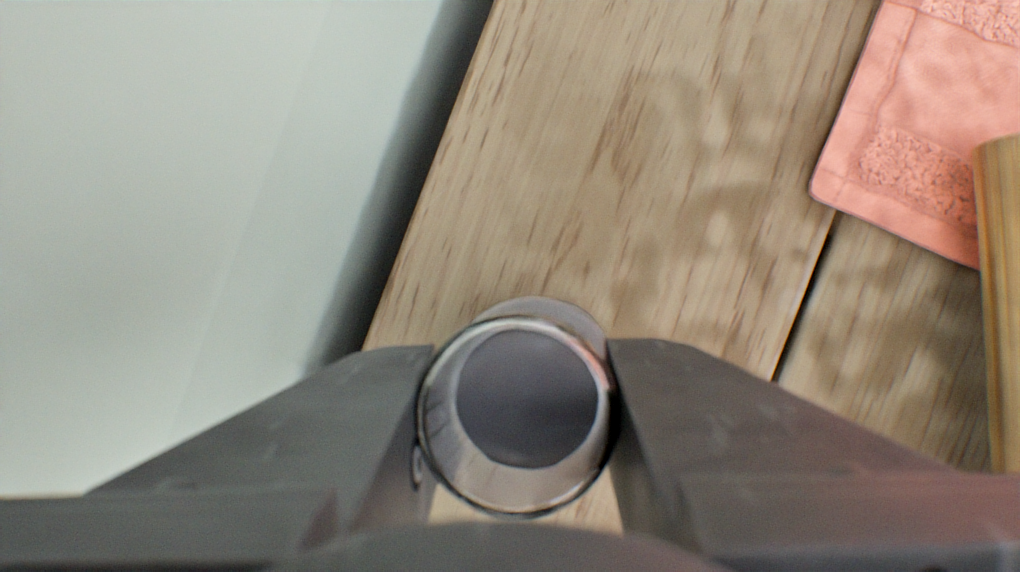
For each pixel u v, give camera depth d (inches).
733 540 2.27
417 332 9.44
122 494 2.76
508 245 9.34
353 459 3.58
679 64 9.17
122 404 5.85
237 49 5.61
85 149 4.58
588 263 9.23
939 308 8.78
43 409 5.04
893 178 8.69
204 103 5.48
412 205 12.67
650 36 9.21
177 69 5.09
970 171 8.60
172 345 6.21
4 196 4.15
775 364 9.01
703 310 9.07
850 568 2.20
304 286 9.03
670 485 3.18
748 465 3.35
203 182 5.81
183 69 5.14
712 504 2.49
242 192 6.37
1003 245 7.81
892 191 8.69
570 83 9.30
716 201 9.08
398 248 12.79
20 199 4.26
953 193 8.61
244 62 5.75
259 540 2.38
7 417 4.76
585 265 9.23
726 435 3.68
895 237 8.85
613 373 4.92
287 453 3.69
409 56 9.46
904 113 8.70
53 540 2.42
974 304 8.74
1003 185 7.77
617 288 9.19
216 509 2.60
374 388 4.60
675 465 3.37
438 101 10.97
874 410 8.84
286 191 7.82
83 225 4.79
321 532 2.57
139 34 4.65
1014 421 7.77
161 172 5.31
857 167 8.74
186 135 5.42
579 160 9.27
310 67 7.38
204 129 5.59
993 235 7.91
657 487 3.17
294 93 6.57
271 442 3.84
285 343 9.11
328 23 7.40
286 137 7.44
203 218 5.98
